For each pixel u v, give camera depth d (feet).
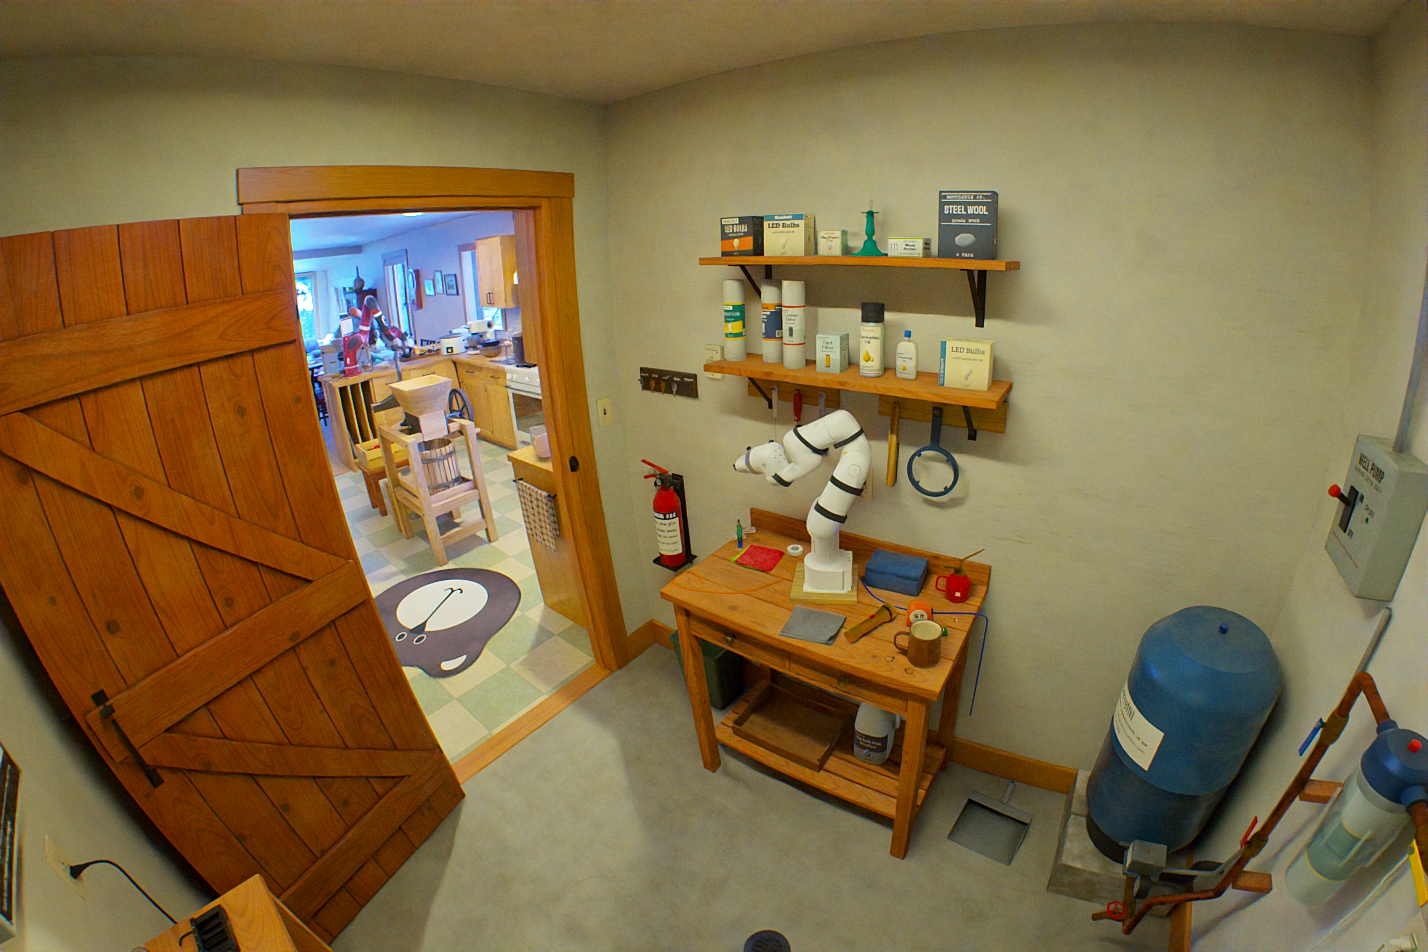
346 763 3.416
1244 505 3.893
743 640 4.796
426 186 4.286
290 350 3.277
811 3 3.611
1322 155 3.020
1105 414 4.324
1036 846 4.660
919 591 5.031
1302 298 3.354
